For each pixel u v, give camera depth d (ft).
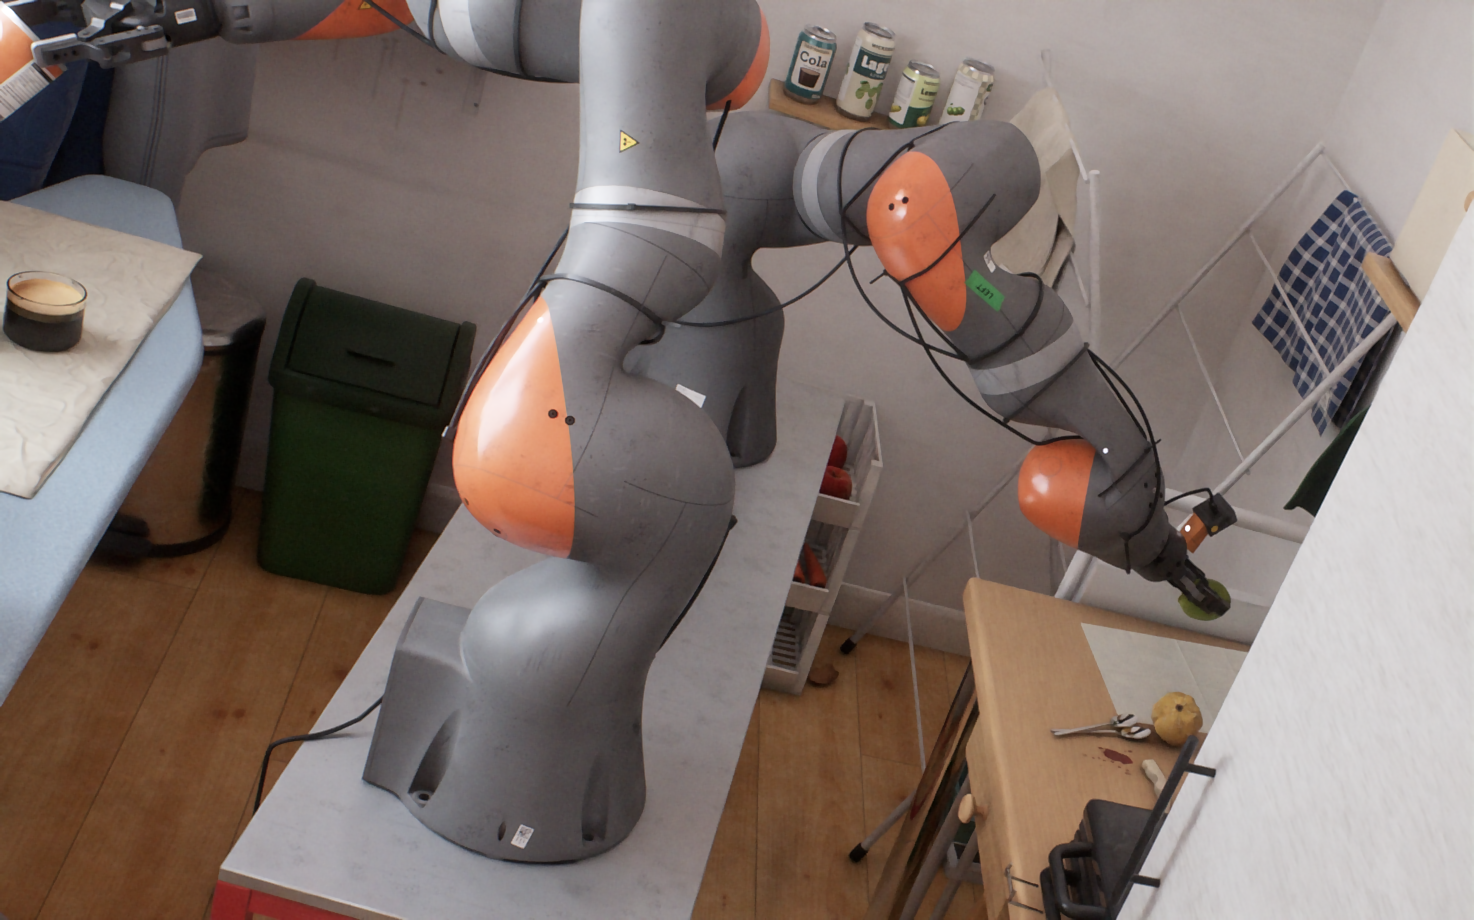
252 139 9.797
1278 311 10.188
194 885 8.221
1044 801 6.934
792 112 9.823
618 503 5.103
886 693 11.538
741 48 5.507
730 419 7.973
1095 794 7.100
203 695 9.238
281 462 9.857
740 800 10.139
